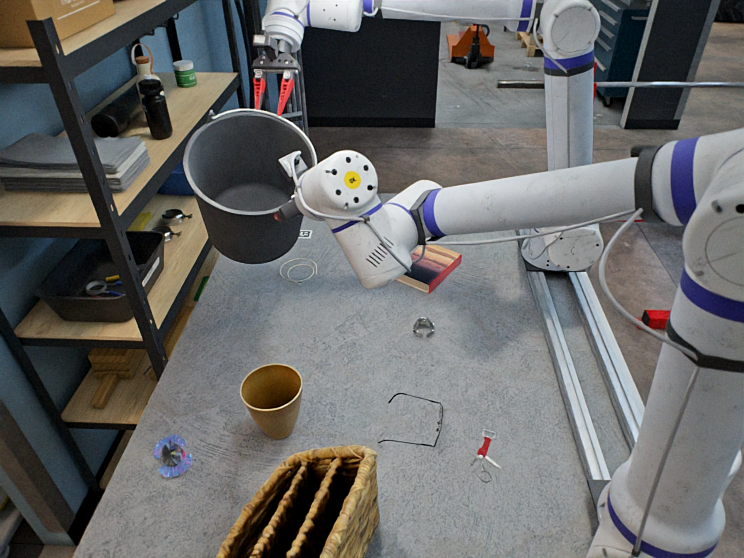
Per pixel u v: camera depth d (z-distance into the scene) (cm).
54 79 116.6
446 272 189.9
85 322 169.4
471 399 147.6
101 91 217.5
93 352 199.5
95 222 139.7
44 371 186.3
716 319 58.8
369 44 489.4
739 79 638.5
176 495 126.0
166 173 169.7
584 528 118.6
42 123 182.5
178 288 182.6
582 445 131.2
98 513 122.7
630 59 535.6
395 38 485.3
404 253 94.9
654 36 473.4
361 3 136.6
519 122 540.5
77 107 121.8
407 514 121.6
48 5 123.4
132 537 118.2
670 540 77.1
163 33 271.7
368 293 184.8
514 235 212.6
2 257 165.6
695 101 581.7
